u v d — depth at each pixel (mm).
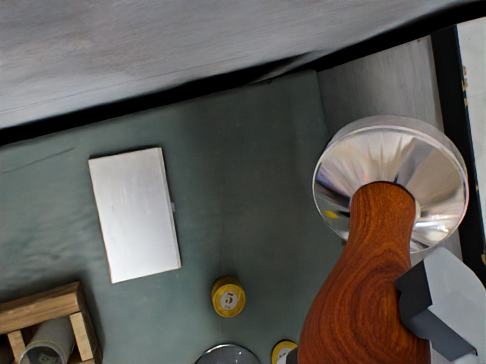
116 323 385
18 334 345
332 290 126
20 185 359
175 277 388
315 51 406
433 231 173
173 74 291
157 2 110
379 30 356
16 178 358
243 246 395
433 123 328
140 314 387
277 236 398
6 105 233
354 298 119
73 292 349
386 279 125
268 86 382
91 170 359
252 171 388
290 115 388
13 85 177
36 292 371
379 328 112
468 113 283
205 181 383
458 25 275
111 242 368
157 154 365
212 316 398
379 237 144
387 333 111
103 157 364
